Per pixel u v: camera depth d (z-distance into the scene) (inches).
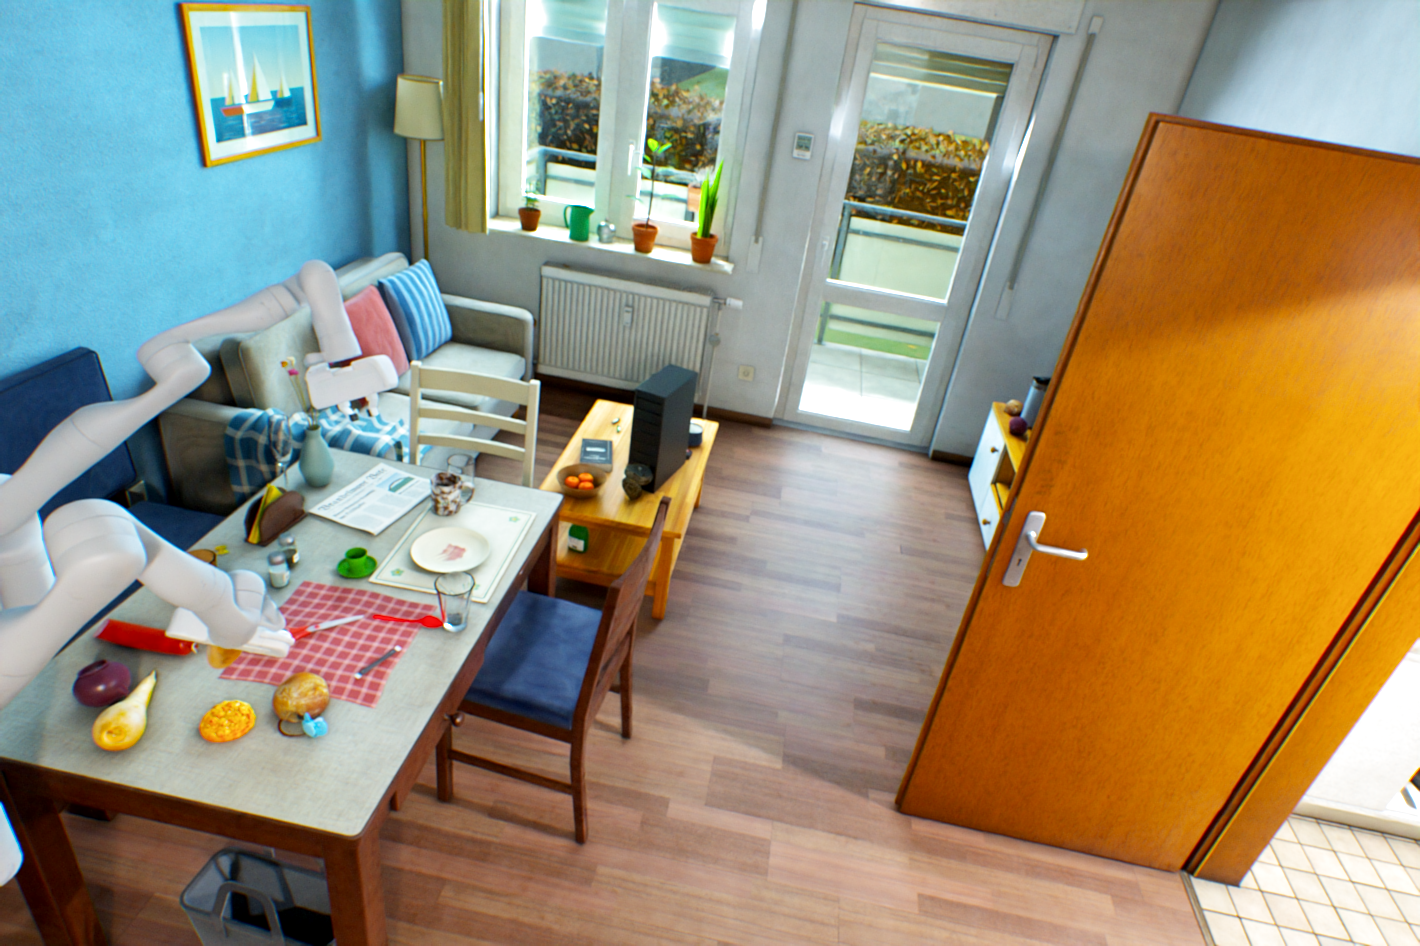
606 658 79.10
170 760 58.50
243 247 122.99
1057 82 143.69
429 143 164.11
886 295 168.66
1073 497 75.94
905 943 84.88
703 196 158.65
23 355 91.04
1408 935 94.16
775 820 95.40
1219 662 82.14
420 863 84.92
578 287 168.66
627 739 102.49
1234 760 87.66
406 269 146.46
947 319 169.21
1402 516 72.31
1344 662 80.30
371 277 140.43
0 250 86.12
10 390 86.15
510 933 80.11
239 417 109.59
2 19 81.72
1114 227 65.50
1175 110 143.15
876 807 98.98
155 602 71.42
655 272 169.98
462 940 78.91
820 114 151.49
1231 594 78.35
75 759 57.52
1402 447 69.46
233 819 56.08
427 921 79.99
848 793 100.17
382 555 81.13
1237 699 83.92
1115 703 86.35
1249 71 120.45
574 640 90.10
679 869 88.42
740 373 177.46
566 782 95.83
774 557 140.46
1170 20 137.13
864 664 120.50
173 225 108.71
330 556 79.90
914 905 88.68
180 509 102.29
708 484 158.12
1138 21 137.83
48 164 89.56
